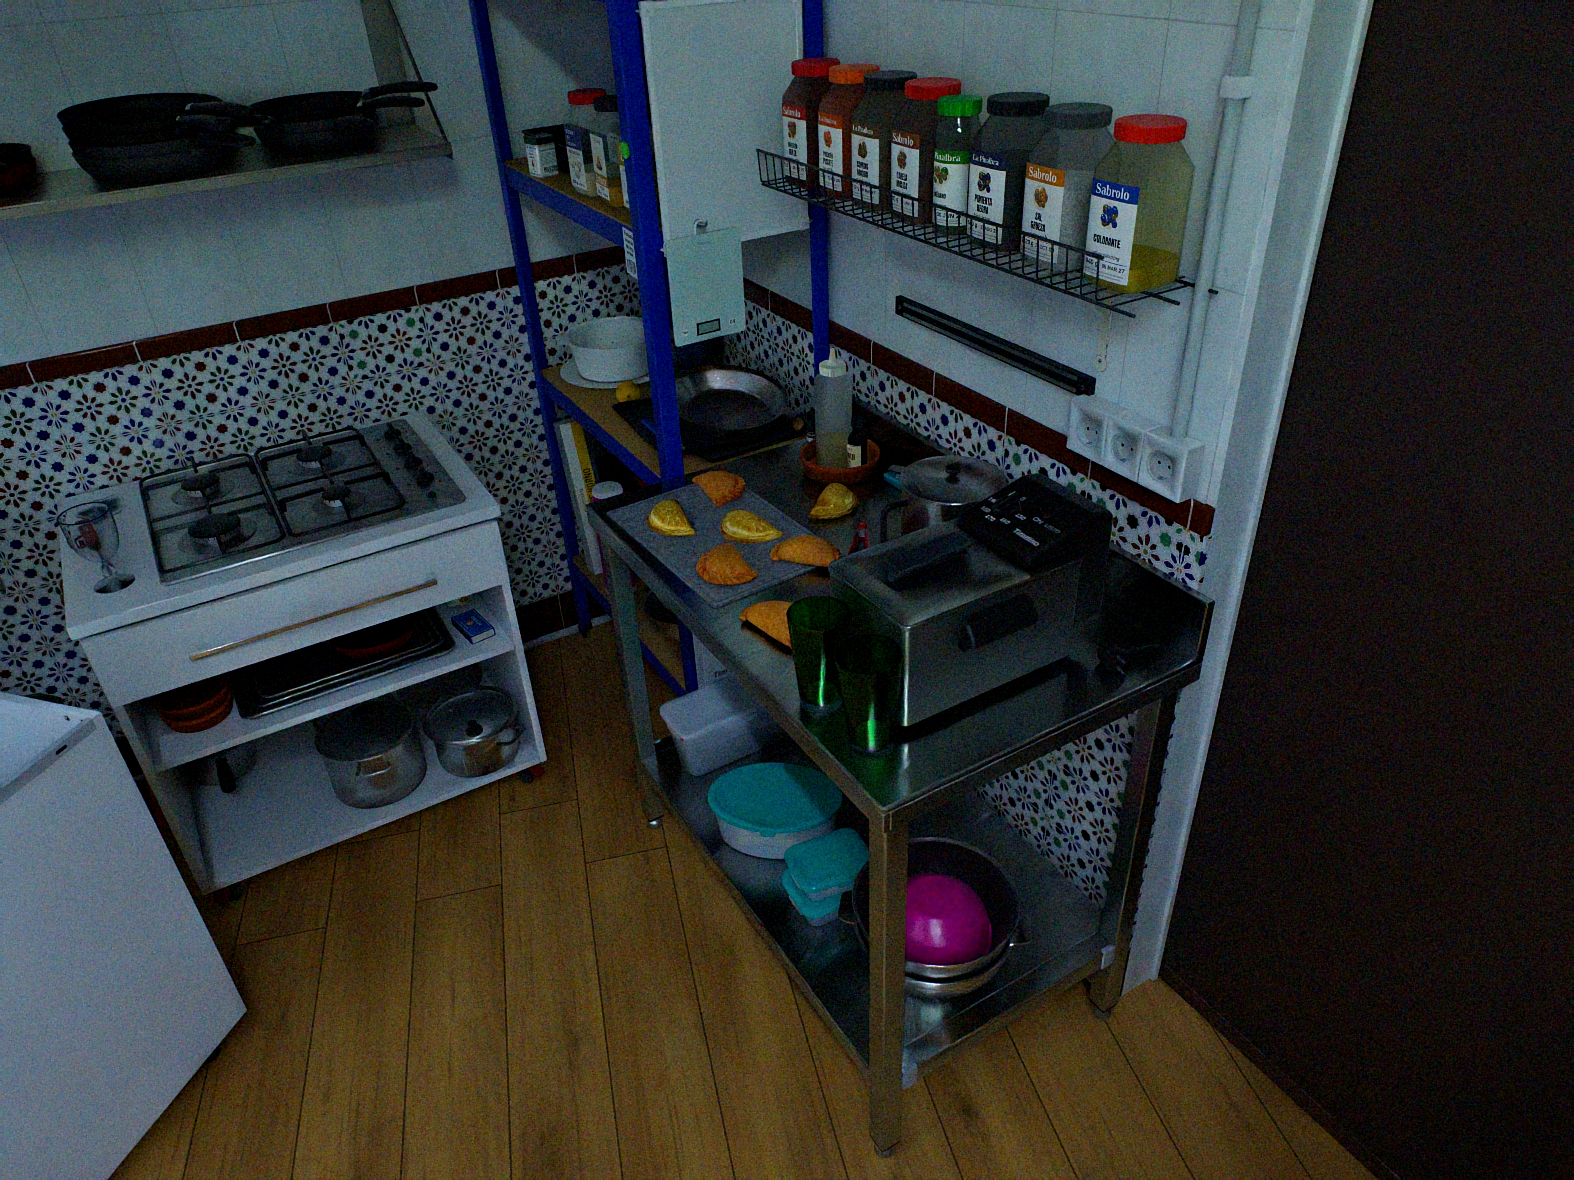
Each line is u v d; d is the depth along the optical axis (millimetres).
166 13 2121
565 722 2909
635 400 2534
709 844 2212
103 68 2110
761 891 2103
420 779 2597
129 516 2304
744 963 2237
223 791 2461
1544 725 1329
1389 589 1454
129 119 2139
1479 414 1280
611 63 2592
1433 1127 1678
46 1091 1699
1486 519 1312
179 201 2271
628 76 1818
